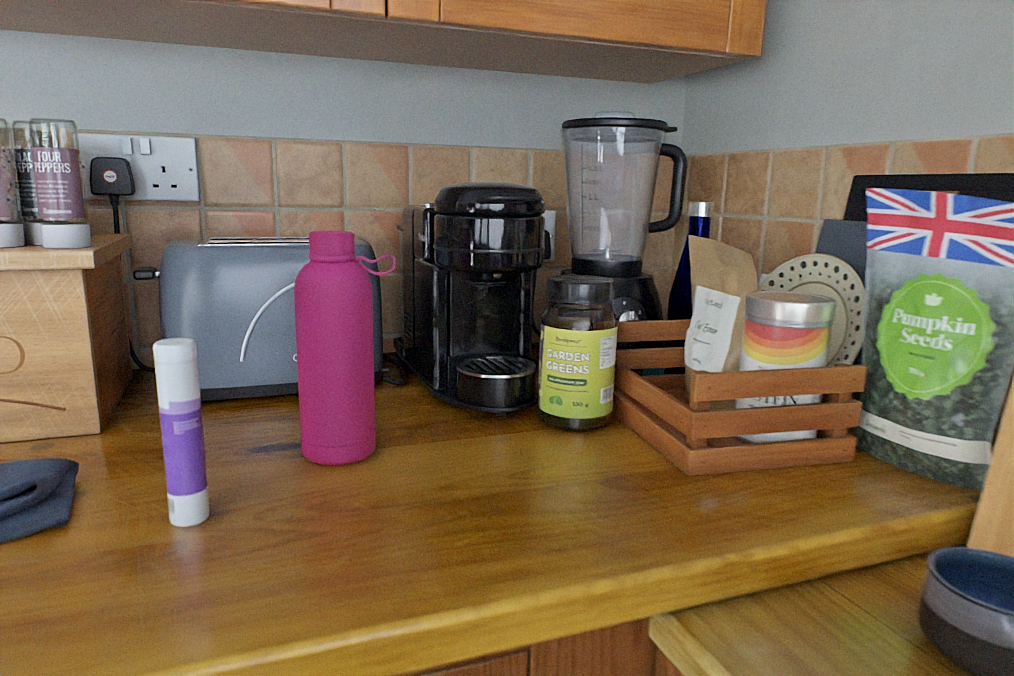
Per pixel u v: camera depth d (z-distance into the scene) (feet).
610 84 3.694
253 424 2.452
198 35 2.759
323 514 1.793
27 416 2.240
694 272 2.760
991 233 1.896
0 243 2.182
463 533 1.709
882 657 1.466
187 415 1.658
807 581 1.748
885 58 2.659
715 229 3.658
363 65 3.233
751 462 2.121
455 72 3.391
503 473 2.073
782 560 1.682
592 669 1.700
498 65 3.299
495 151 3.532
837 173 2.885
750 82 3.368
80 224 2.240
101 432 2.345
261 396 2.698
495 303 2.734
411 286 3.001
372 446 2.169
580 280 2.398
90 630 1.313
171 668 1.215
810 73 3.011
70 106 2.862
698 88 3.751
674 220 3.381
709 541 1.694
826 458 2.188
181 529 1.701
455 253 2.470
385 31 2.621
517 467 2.120
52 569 1.515
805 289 2.896
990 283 1.907
